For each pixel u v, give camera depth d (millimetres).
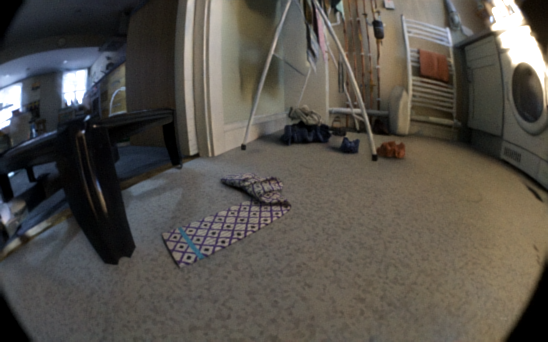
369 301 121
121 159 644
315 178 410
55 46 1220
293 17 1058
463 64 782
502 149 461
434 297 96
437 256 144
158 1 582
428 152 630
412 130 1214
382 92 1245
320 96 1189
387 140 873
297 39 1111
